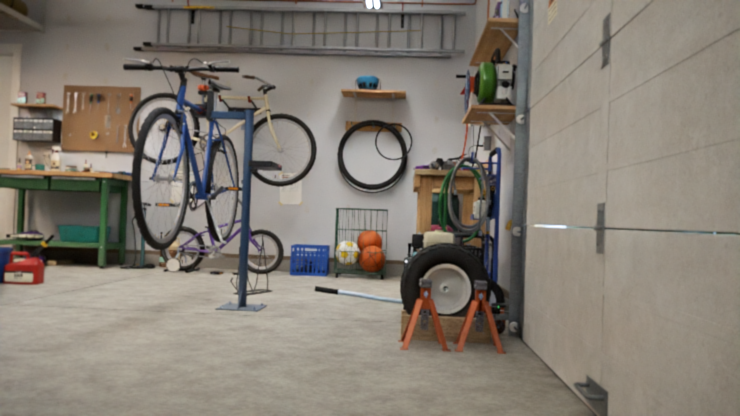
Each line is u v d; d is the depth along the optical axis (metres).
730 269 1.117
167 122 3.266
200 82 6.423
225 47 6.322
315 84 6.364
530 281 2.863
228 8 6.285
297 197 6.352
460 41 6.299
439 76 6.303
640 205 1.557
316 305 3.979
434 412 1.842
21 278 4.469
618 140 1.737
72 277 5.061
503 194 4.109
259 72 6.395
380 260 5.847
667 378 1.364
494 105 3.476
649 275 1.484
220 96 5.993
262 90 6.390
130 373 2.155
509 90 3.563
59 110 6.492
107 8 6.486
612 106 1.798
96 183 5.921
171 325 3.092
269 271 5.909
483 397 2.020
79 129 6.452
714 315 1.169
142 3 6.469
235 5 6.420
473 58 4.349
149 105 6.444
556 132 2.459
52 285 4.496
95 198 6.456
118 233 6.437
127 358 2.371
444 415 1.817
